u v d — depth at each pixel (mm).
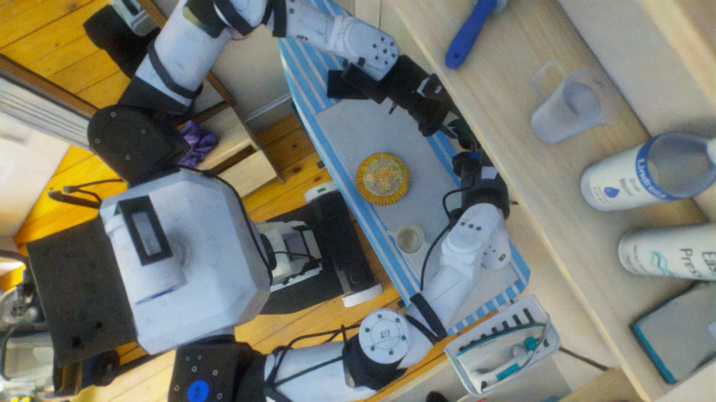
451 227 717
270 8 650
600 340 1094
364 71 767
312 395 558
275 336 1917
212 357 566
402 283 1081
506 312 1085
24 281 1613
